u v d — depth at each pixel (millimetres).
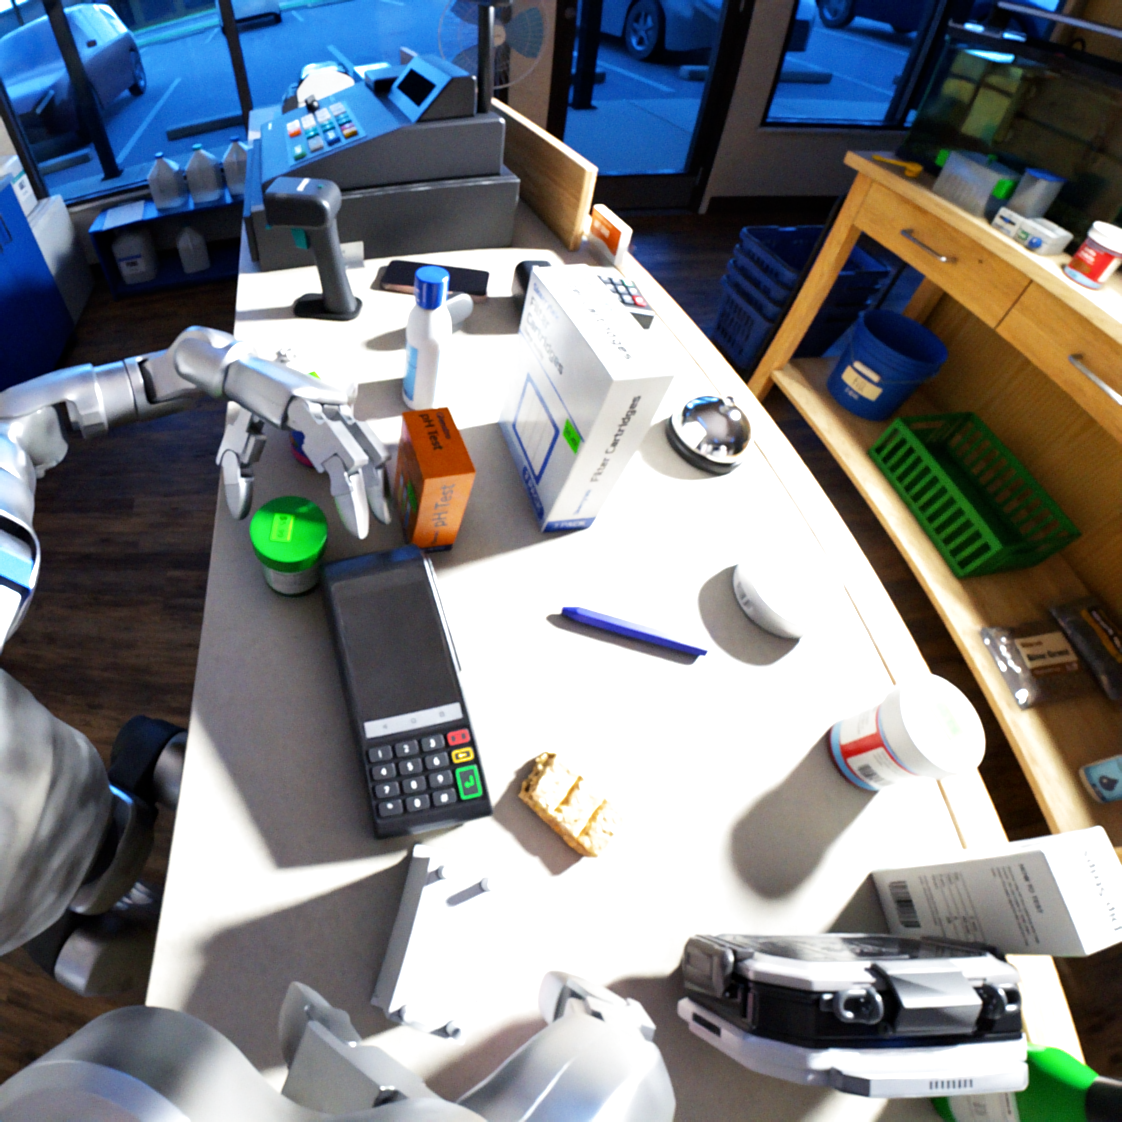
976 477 570
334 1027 116
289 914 266
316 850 289
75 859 321
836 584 229
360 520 318
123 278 2700
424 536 391
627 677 285
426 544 399
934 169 491
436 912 198
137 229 2570
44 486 1932
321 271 633
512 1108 64
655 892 196
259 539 389
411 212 667
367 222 695
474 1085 167
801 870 160
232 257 2604
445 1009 166
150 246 2612
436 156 615
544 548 374
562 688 300
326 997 225
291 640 400
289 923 262
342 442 320
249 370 373
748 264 1102
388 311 643
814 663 225
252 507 502
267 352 658
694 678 263
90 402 436
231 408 606
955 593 506
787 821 181
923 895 102
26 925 281
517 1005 188
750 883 172
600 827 225
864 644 212
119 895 427
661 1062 66
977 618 456
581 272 331
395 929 234
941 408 716
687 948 145
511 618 348
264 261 781
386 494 361
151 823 471
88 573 1601
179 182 2295
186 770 353
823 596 229
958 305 635
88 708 1294
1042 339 314
